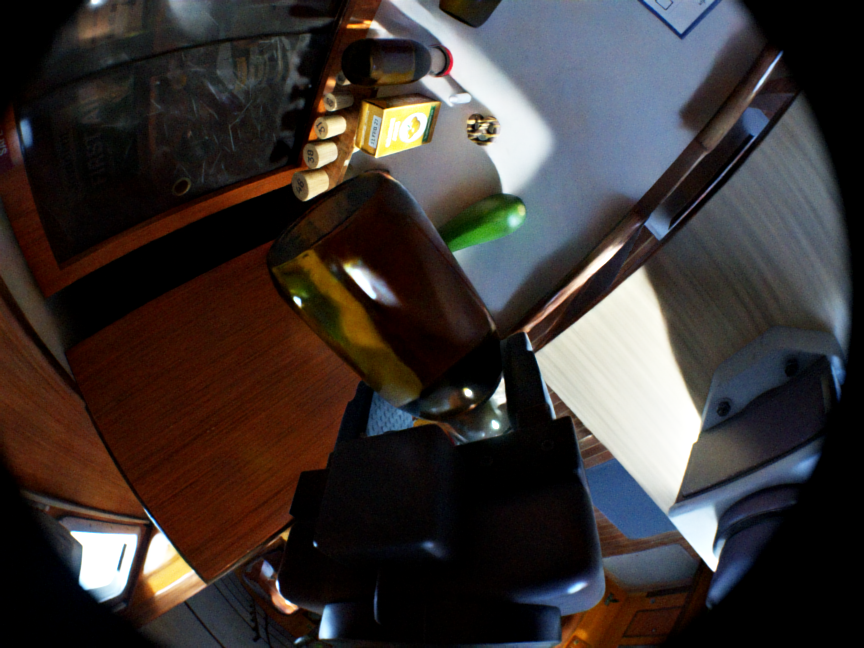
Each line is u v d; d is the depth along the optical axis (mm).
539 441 103
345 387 521
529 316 500
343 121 498
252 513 378
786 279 264
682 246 343
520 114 417
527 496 89
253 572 4209
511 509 88
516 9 349
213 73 484
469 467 106
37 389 245
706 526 247
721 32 218
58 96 287
